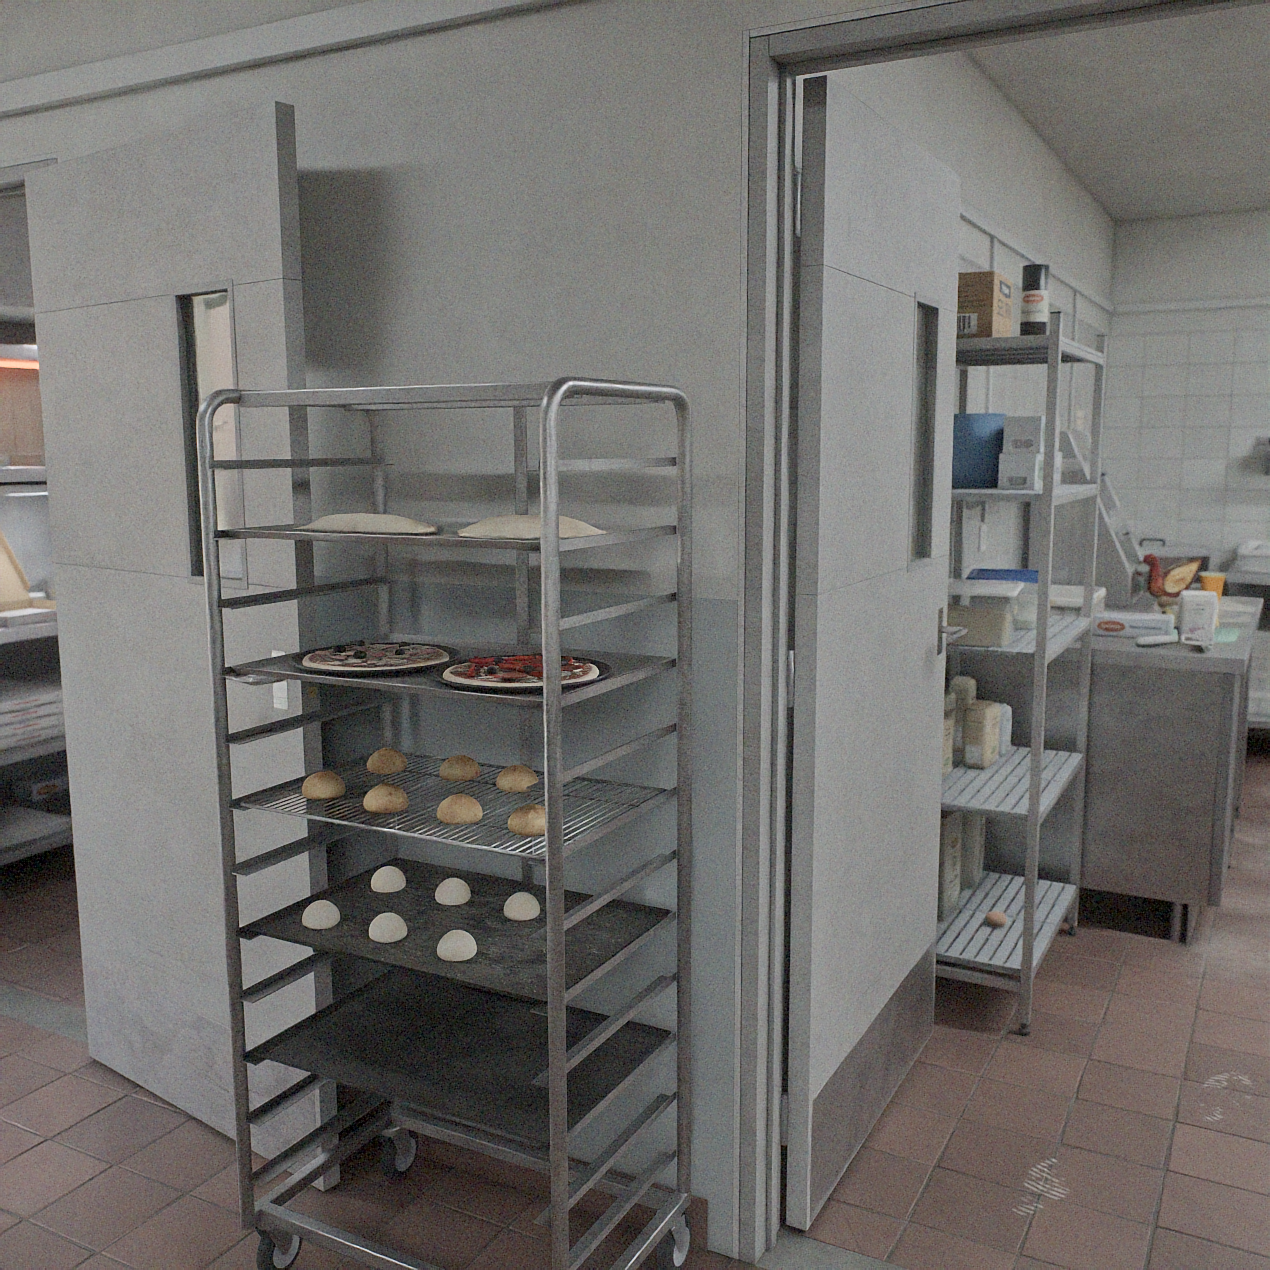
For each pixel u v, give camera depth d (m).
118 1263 2.243
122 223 2.473
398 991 2.347
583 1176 1.941
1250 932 3.725
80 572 2.741
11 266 3.992
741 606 2.067
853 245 2.172
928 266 2.595
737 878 2.138
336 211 2.361
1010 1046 3.027
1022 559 4.705
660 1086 2.272
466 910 2.161
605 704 2.220
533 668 1.876
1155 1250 2.260
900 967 2.769
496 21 2.142
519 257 2.183
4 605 4.242
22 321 4.492
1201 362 6.087
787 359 2.041
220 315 2.538
